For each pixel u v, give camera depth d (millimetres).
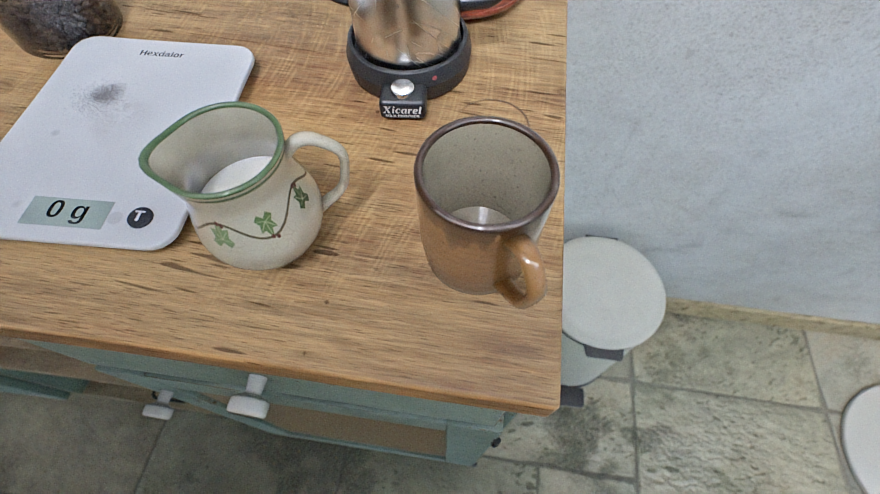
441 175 293
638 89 651
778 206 826
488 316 307
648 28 570
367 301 313
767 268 1012
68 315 311
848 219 831
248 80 423
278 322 306
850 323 1161
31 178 346
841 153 701
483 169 304
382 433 722
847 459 1068
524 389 283
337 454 1092
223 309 311
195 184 286
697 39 574
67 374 813
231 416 790
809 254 942
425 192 240
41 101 385
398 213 348
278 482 1064
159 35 455
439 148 270
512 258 263
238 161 311
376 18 344
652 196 854
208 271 326
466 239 240
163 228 323
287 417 728
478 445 605
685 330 1231
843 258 938
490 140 279
